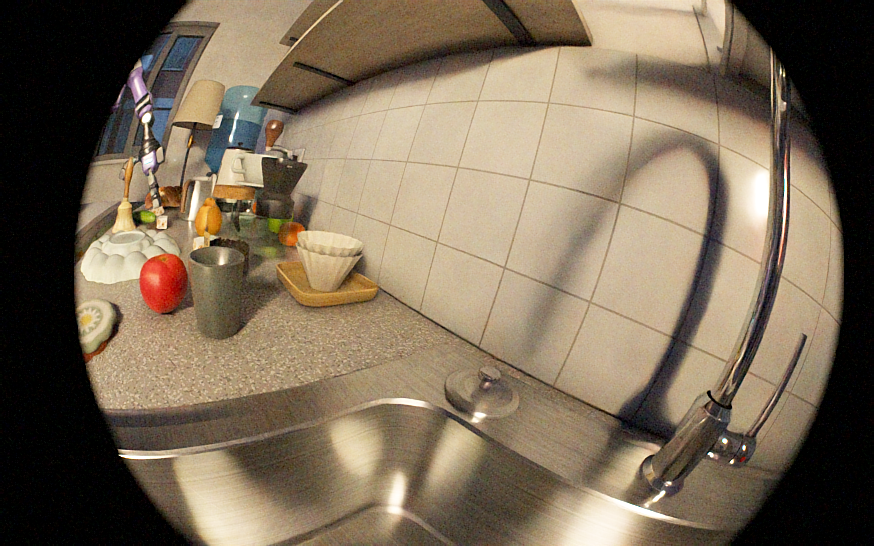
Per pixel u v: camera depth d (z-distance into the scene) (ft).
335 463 0.515
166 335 0.404
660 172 0.636
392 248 1.328
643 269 0.694
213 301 0.495
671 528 0.244
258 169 1.378
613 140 0.719
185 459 0.187
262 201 1.162
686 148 0.565
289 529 0.386
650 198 0.667
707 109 0.478
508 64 0.919
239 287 0.586
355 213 1.530
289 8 3.370
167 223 1.141
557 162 0.845
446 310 1.137
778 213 0.248
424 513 0.668
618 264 0.743
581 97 0.763
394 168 1.323
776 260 0.261
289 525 0.388
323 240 1.224
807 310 0.258
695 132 0.531
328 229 1.740
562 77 0.792
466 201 1.069
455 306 1.110
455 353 0.945
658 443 0.572
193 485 0.182
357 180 1.528
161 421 0.197
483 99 1.003
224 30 2.364
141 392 0.204
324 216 1.784
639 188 0.686
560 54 0.778
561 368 0.853
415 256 1.235
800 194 0.260
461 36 0.935
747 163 0.418
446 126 1.122
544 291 0.893
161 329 0.406
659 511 0.297
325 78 1.598
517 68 0.897
